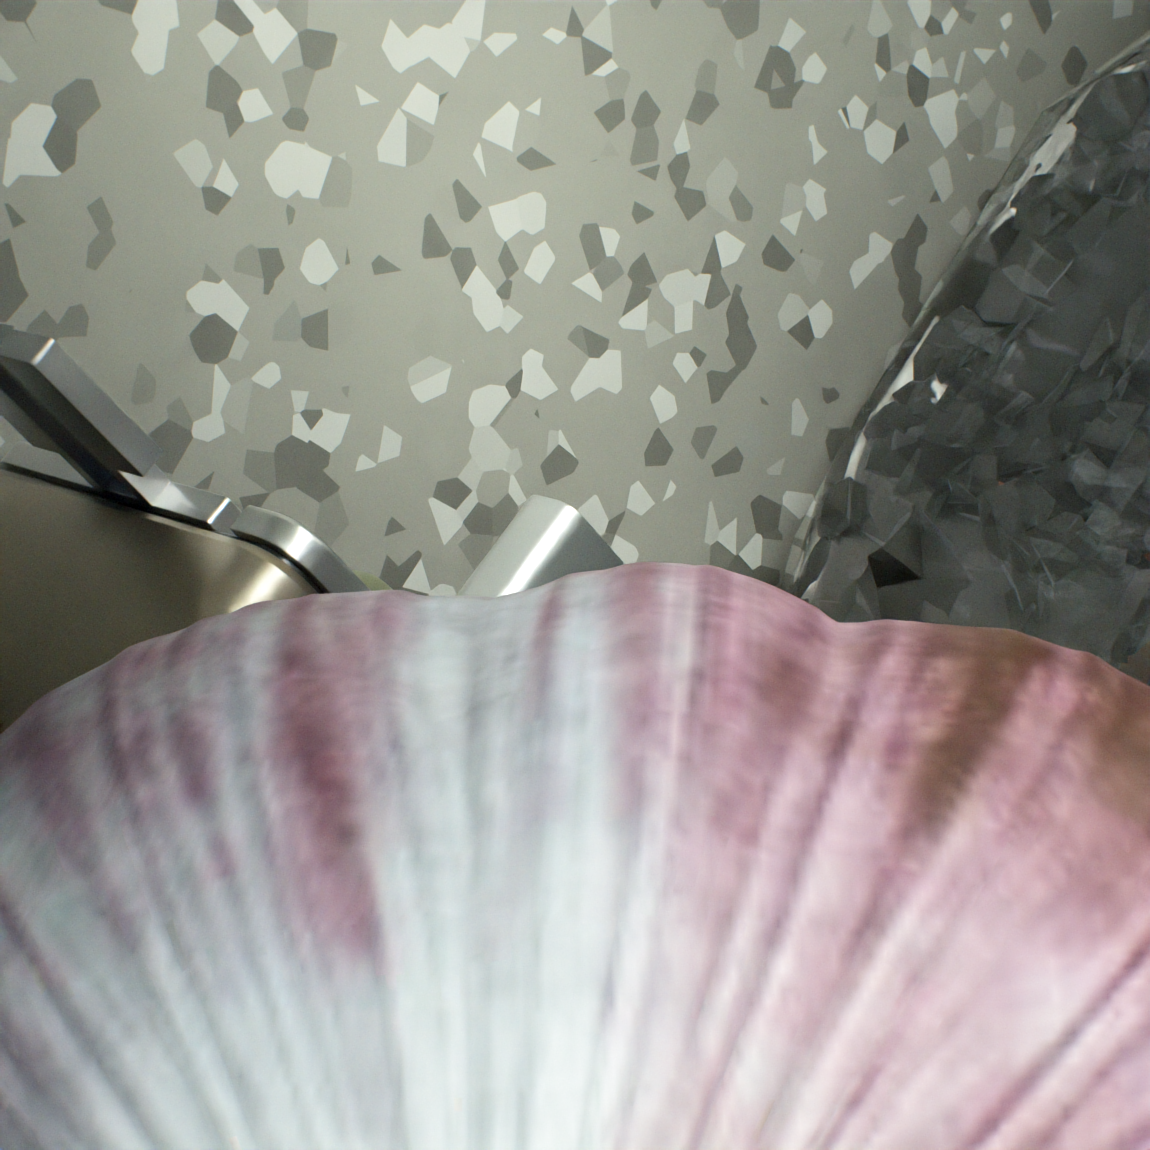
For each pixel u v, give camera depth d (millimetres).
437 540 176
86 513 143
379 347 171
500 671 93
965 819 88
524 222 176
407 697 92
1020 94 200
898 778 89
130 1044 86
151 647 100
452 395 175
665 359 184
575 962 83
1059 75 202
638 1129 81
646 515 186
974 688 93
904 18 192
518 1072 82
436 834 87
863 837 87
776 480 192
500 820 87
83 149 157
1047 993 85
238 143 162
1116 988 86
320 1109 83
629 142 180
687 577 98
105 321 159
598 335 181
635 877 85
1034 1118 83
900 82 193
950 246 198
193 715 93
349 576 135
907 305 197
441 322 173
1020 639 97
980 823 88
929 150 196
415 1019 83
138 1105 85
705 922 84
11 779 95
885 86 192
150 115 159
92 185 157
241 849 88
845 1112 82
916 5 193
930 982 84
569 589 98
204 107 161
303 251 166
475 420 176
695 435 187
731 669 91
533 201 176
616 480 184
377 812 88
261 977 85
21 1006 88
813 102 188
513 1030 83
